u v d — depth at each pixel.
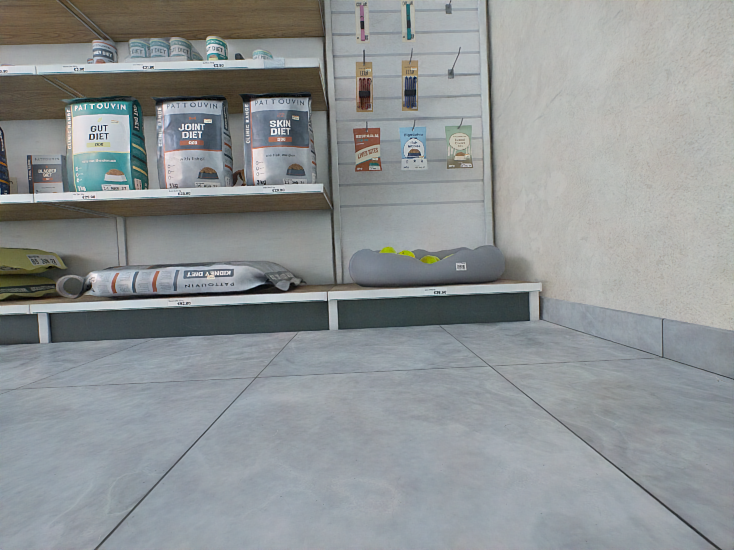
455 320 1.174
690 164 0.647
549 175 1.125
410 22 1.447
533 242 1.248
